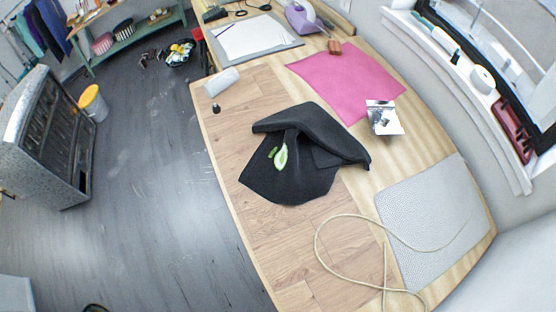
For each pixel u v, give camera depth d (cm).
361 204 52.0
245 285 110.0
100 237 115.6
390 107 61.5
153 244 118.4
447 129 63.5
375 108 61.8
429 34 56.9
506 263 28.5
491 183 48.1
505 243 36.6
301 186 51.3
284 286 43.2
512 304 15.6
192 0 118.4
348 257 46.1
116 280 102.0
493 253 38.8
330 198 52.9
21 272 75.8
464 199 49.5
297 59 75.6
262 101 66.4
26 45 99.6
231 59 81.6
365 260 45.4
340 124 60.4
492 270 32.0
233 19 99.7
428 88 65.5
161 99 173.6
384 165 56.8
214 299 104.7
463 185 51.0
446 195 51.6
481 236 42.8
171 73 188.9
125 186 136.3
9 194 116.4
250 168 56.0
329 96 67.4
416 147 59.3
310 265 45.5
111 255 110.5
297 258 46.3
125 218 124.9
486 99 44.0
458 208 49.6
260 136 60.8
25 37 89.3
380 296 40.8
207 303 103.1
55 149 93.4
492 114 41.4
